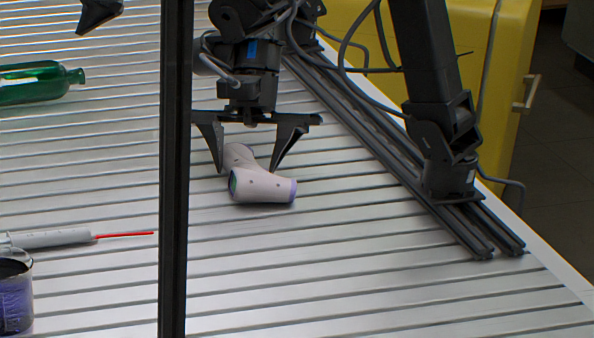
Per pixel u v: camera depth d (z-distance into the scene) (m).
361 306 1.538
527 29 2.797
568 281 1.587
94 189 1.778
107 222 1.700
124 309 1.534
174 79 1.070
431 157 1.665
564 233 3.212
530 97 2.931
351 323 1.509
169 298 1.219
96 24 1.866
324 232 1.678
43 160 1.843
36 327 1.504
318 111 1.977
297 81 2.065
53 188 1.776
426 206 1.723
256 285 1.577
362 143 1.879
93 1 1.816
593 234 3.208
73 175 1.806
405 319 1.515
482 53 2.763
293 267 1.609
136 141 1.891
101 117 1.957
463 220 1.666
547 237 3.196
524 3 2.711
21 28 2.251
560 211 3.302
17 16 2.297
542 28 4.324
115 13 1.826
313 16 2.064
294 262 1.621
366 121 1.946
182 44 1.055
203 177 1.806
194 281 1.583
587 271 3.067
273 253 1.636
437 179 1.690
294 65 2.071
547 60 4.100
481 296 1.562
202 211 1.723
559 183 3.425
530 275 1.593
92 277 1.591
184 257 1.192
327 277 1.594
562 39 3.947
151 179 1.796
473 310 1.530
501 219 1.711
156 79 2.071
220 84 1.684
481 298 1.564
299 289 1.568
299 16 2.086
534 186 3.411
